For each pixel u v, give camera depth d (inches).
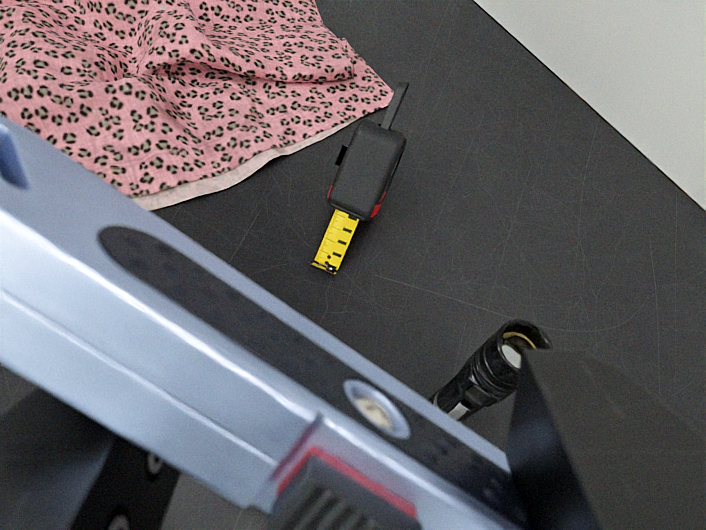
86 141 15.73
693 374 16.45
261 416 2.72
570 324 16.44
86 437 2.81
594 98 21.82
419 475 2.93
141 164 15.79
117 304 2.55
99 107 15.67
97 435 2.82
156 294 2.71
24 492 2.50
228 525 11.85
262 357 2.85
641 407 3.02
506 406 14.64
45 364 2.60
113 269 2.64
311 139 17.99
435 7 23.41
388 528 2.59
